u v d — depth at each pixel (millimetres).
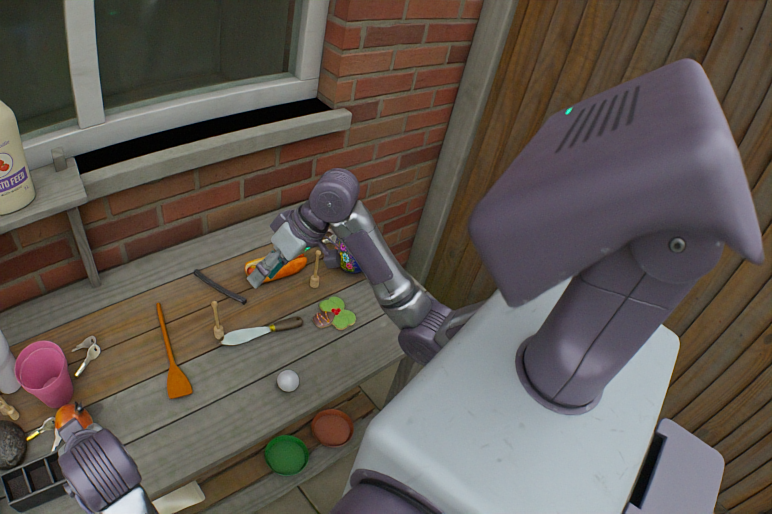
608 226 177
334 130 1201
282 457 1343
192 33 2178
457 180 1662
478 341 364
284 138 1105
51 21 1609
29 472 580
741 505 1091
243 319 976
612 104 252
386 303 781
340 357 955
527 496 270
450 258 1854
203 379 847
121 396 773
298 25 1091
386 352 987
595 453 300
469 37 1363
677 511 300
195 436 756
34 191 659
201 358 881
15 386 694
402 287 774
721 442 1132
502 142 1479
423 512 289
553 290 426
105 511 355
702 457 343
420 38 1234
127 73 2065
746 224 146
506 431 306
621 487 281
